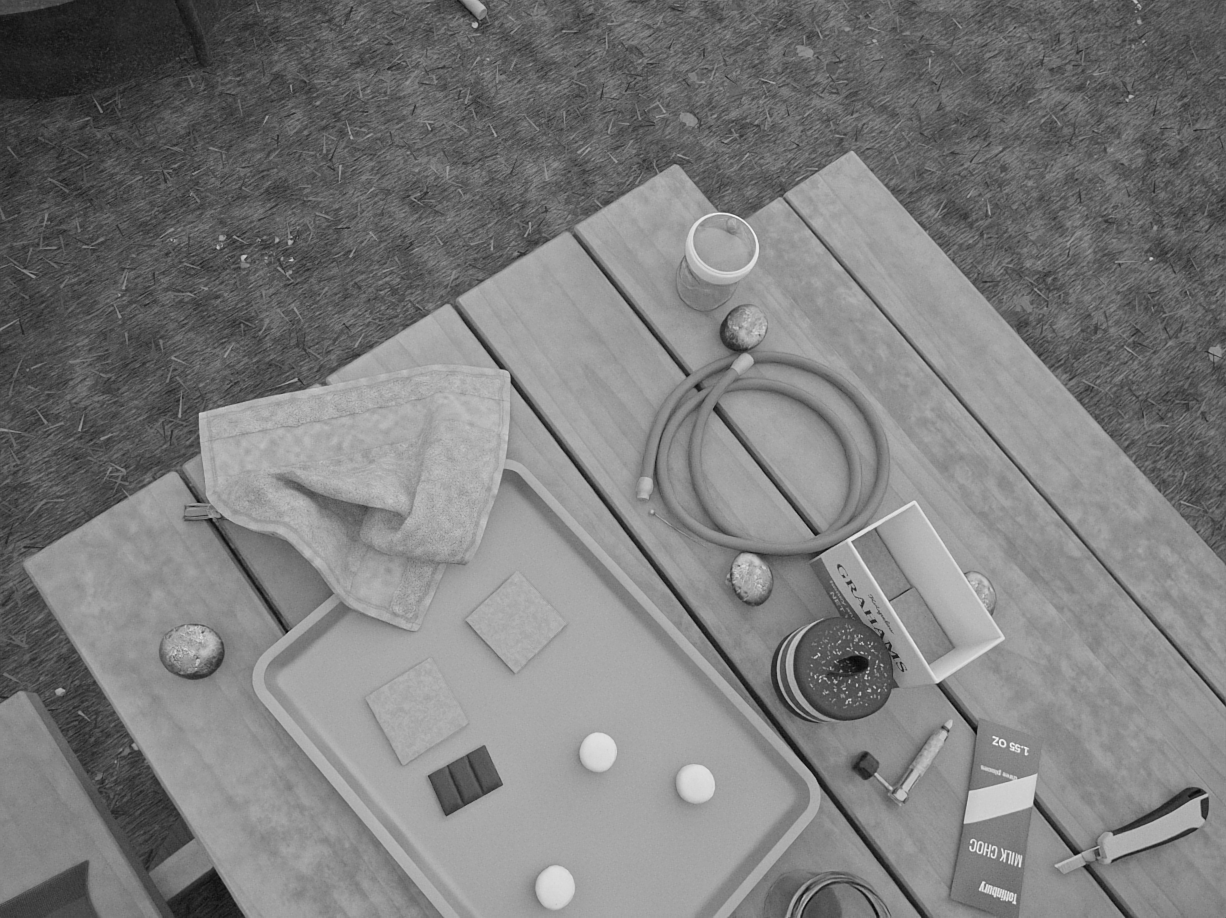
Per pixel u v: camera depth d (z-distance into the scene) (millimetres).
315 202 1786
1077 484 1324
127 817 1436
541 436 916
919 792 861
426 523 809
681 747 843
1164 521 1325
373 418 894
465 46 1936
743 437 947
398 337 928
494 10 1972
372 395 901
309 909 769
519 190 1852
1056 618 930
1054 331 1906
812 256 1380
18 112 1761
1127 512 1321
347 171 1815
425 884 763
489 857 795
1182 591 1296
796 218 1396
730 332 948
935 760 872
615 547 893
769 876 823
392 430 893
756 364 970
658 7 2027
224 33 1870
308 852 781
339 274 1748
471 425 886
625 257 988
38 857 1024
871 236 1404
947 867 845
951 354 1361
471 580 863
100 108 1785
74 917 1005
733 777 841
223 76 1841
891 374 1339
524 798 813
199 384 1651
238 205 1763
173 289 1697
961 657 824
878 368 1339
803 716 850
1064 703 905
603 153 1903
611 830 814
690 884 810
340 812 794
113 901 1021
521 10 1982
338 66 1882
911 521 856
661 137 1932
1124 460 1346
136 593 824
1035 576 1274
